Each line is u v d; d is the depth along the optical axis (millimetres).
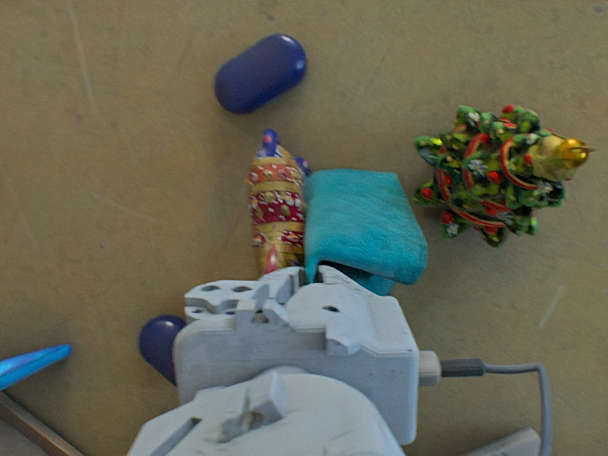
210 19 329
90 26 341
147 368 346
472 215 253
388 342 118
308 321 116
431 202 273
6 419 353
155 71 336
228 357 117
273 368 116
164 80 335
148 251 342
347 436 79
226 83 302
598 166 300
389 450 77
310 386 95
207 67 331
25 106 350
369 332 121
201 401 112
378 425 82
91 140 344
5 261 358
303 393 94
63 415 357
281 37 299
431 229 315
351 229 219
